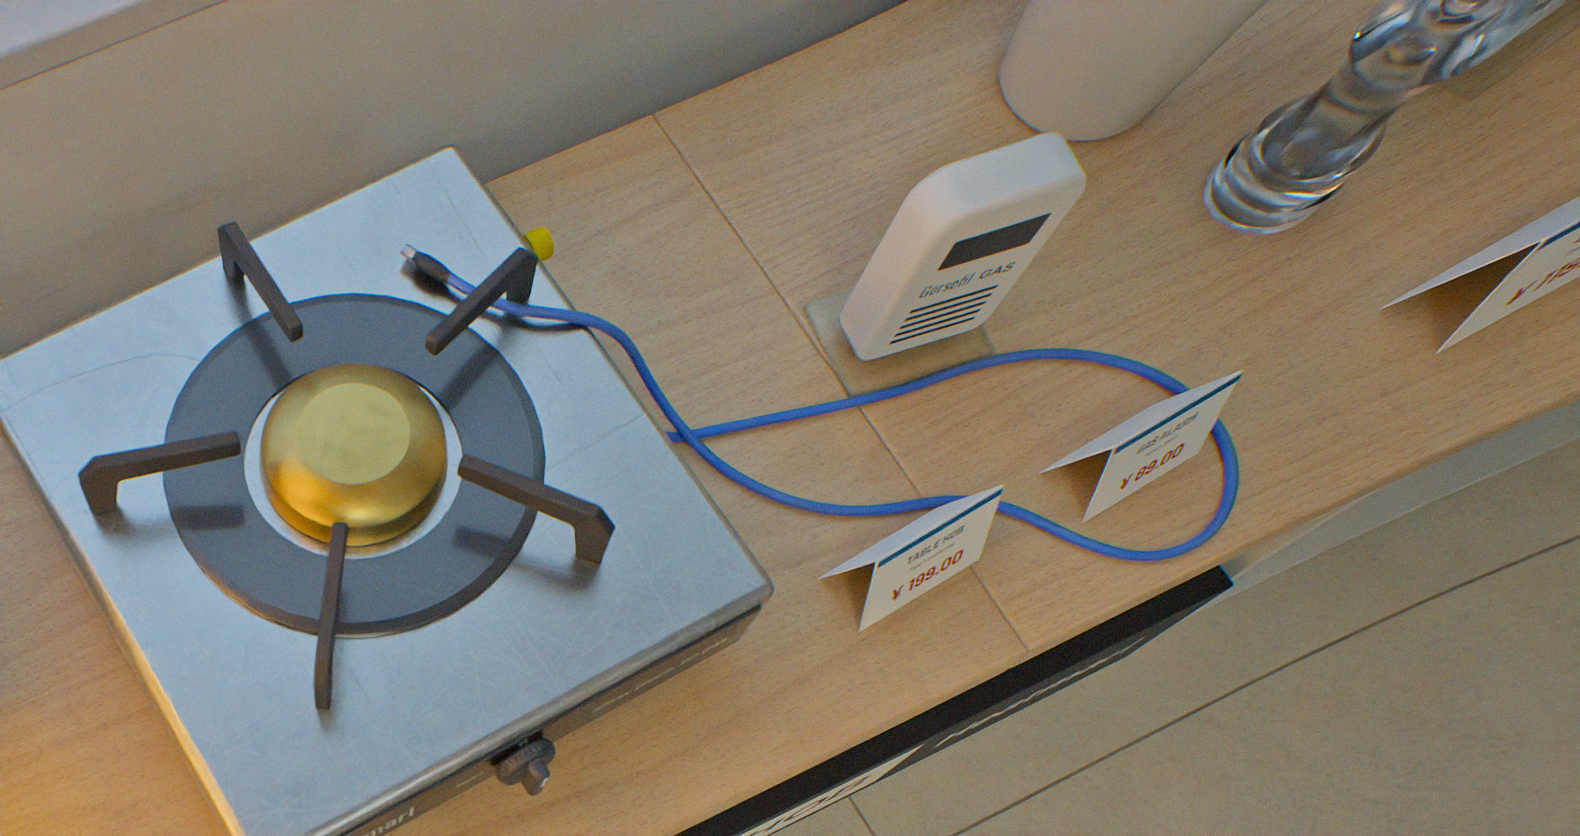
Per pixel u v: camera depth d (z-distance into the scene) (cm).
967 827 113.4
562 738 71.7
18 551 75.2
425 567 65.8
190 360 69.5
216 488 67.1
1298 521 75.4
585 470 67.4
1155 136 82.1
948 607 73.5
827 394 77.4
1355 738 115.2
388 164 87.2
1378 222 79.8
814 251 80.2
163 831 70.5
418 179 72.6
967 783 114.5
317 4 72.6
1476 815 113.2
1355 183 80.6
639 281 79.7
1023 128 82.5
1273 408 76.8
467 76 83.1
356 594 65.4
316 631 64.8
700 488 67.2
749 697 72.2
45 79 68.9
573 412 68.4
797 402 77.3
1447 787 113.9
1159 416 71.3
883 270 70.6
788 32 94.2
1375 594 118.9
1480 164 80.4
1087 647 94.5
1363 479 75.4
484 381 68.6
